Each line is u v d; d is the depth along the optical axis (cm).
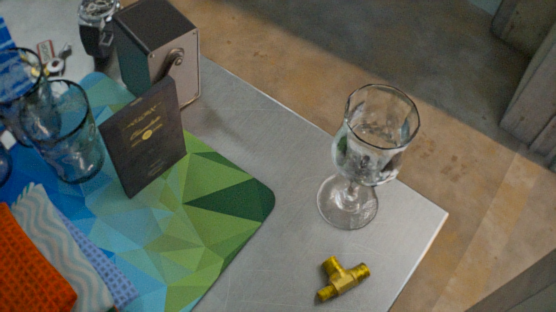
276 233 55.0
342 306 51.6
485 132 170.9
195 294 51.2
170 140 53.6
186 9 190.5
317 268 53.4
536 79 147.5
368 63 182.0
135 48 52.2
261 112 62.0
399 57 184.1
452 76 181.5
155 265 52.4
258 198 56.4
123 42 54.2
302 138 60.6
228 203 56.0
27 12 68.6
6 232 48.4
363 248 54.6
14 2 69.6
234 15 189.8
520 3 174.9
